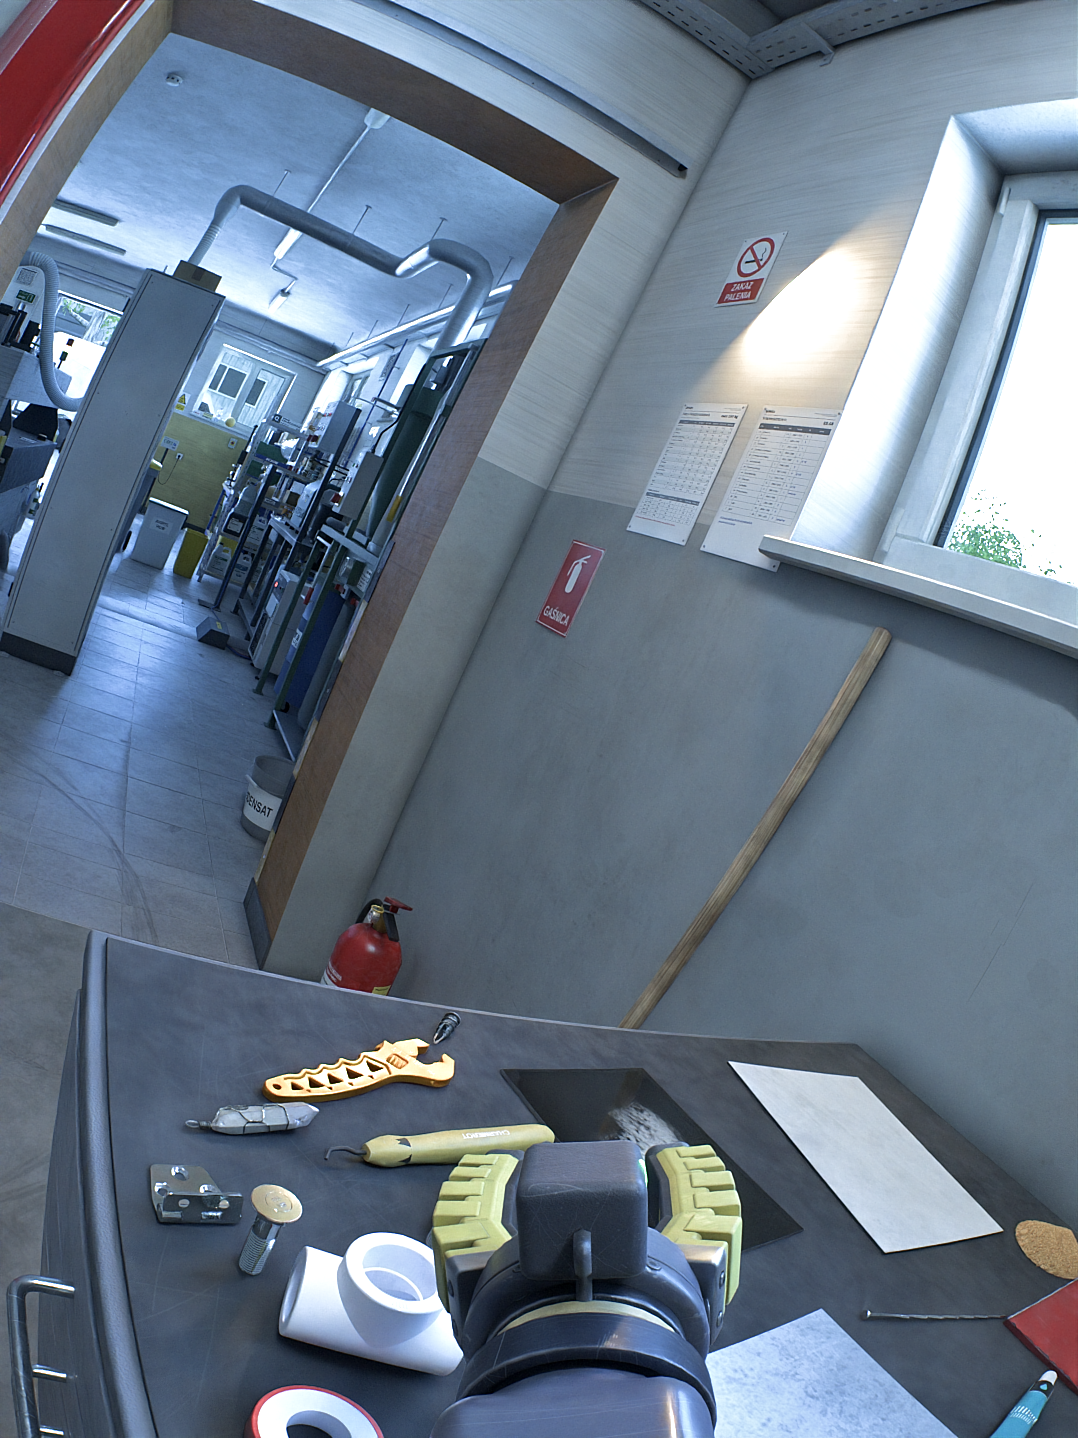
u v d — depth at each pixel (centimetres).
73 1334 30.1
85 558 342.9
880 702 103.3
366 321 873.3
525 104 166.6
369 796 212.2
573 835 151.5
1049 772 79.4
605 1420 8.4
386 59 152.4
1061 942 71.9
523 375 192.3
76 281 941.1
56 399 422.2
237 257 751.9
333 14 139.6
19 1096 124.9
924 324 125.0
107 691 363.5
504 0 152.3
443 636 206.5
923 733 96.1
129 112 400.6
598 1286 13.1
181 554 741.6
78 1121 37.3
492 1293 13.4
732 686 128.6
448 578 202.1
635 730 145.9
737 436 145.7
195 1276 27.0
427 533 205.6
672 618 146.6
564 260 192.7
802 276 141.6
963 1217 53.2
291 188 501.0
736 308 157.8
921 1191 56.2
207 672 476.5
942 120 114.8
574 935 142.0
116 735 320.7
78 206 678.5
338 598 439.2
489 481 198.1
